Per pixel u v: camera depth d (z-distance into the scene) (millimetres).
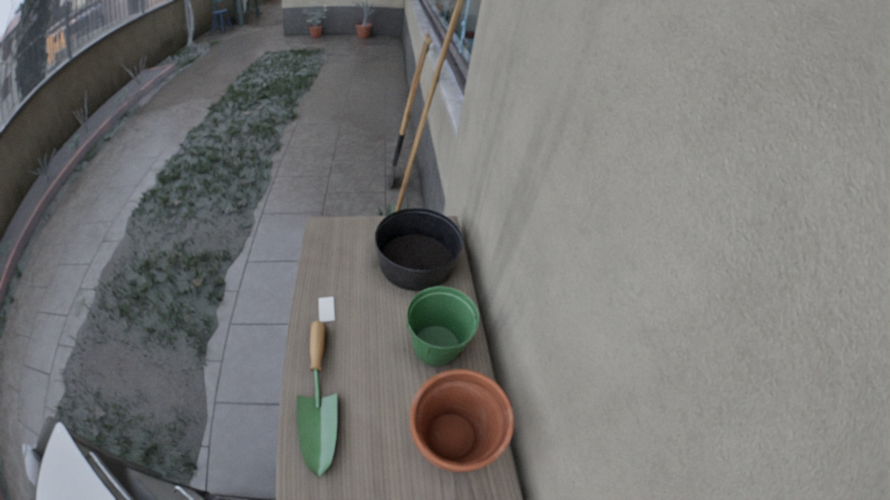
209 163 2241
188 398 1172
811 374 134
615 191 338
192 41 4617
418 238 880
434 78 1360
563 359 447
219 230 1826
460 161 1016
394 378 632
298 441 518
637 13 268
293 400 565
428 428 570
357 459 518
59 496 209
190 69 3595
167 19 3652
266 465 1087
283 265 1746
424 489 502
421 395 485
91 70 2285
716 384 210
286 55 3963
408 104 1921
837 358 117
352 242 848
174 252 1656
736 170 196
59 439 301
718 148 209
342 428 550
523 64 543
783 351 158
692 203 239
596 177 370
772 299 170
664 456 253
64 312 1198
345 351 652
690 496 213
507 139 636
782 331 160
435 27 2024
